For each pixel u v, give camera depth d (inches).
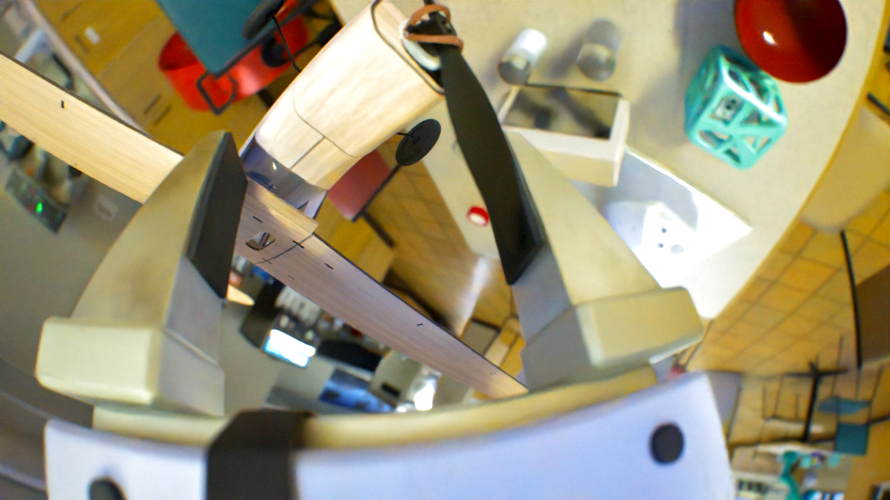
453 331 293.05
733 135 10.36
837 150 9.35
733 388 101.10
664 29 11.21
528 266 2.80
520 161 2.90
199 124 69.77
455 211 35.58
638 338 2.00
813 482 48.75
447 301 205.53
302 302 124.24
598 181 15.32
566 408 1.98
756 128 9.41
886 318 13.17
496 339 112.04
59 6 26.39
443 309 231.09
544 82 17.29
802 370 75.54
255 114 82.72
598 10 12.14
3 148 28.22
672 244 20.34
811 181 11.77
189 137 68.46
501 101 20.03
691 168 16.76
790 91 9.38
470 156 2.50
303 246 3.93
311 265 4.27
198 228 2.00
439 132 5.01
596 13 12.32
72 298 62.50
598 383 2.11
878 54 4.44
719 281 23.54
